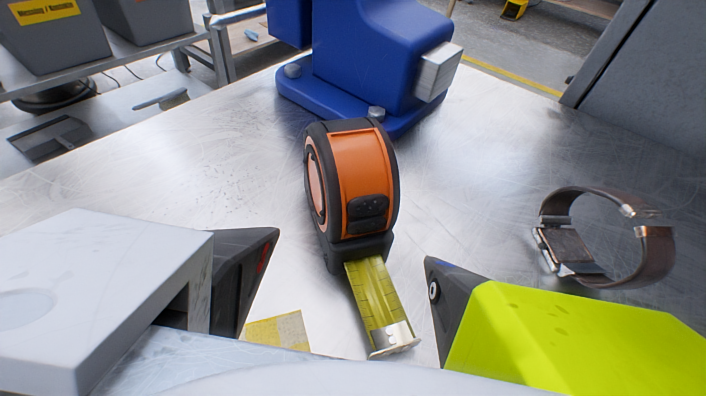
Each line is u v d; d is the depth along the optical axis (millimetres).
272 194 251
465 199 266
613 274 230
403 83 280
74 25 1079
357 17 271
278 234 113
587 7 3012
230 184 254
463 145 315
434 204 260
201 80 1968
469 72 419
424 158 296
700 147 346
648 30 322
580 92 388
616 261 238
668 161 327
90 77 1713
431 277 108
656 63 331
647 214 177
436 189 271
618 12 330
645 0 314
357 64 298
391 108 301
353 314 194
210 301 57
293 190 256
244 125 305
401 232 238
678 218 274
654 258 169
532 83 2331
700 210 283
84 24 1097
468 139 322
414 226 243
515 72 2425
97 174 249
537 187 284
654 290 224
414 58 267
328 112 311
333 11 282
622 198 187
